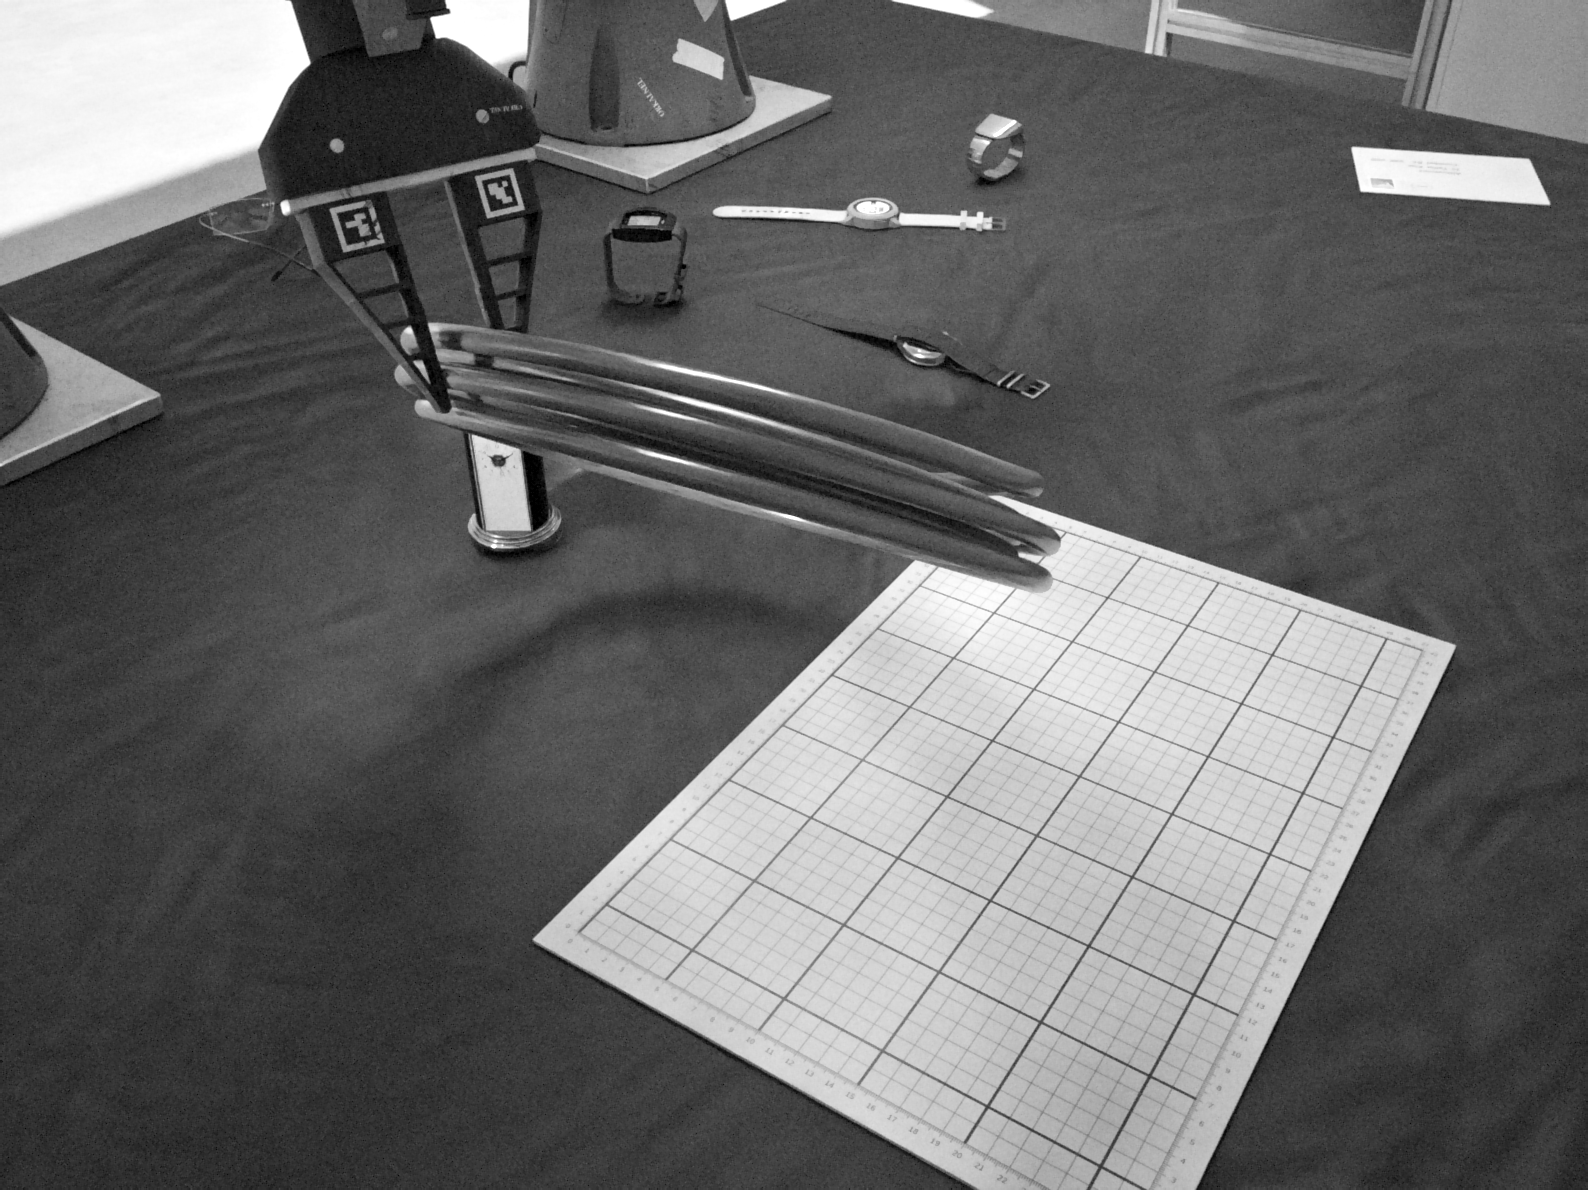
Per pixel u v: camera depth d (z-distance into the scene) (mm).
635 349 1156
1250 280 1247
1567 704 818
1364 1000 661
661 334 1176
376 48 604
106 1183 594
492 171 650
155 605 898
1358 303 1211
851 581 913
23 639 872
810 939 687
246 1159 602
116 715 818
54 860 733
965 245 1307
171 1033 651
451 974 676
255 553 941
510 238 1325
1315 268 1265
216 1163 601
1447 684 832
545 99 1473
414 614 889
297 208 613
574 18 1424
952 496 580
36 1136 611
